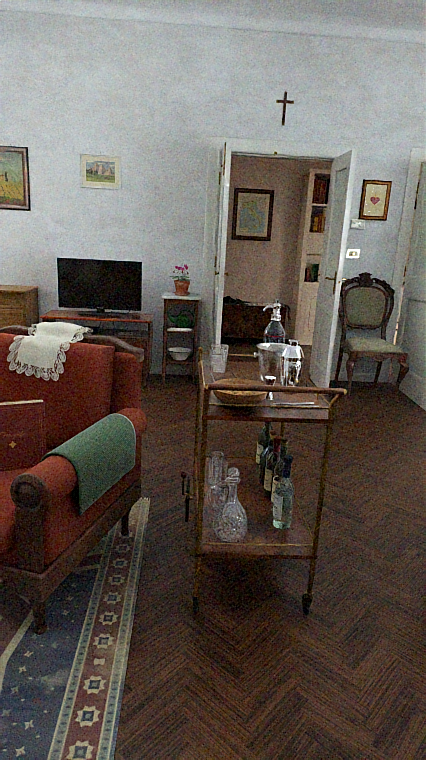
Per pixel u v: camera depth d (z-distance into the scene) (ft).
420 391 14.415
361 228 15.373
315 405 5.826
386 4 12.743
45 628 5.641
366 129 14.692
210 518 6.507
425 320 14.336
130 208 14.975
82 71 13.935
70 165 14.575
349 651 5.655
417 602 6.494
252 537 6.144
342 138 14.728
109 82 14.040
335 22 13.763
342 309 15.606
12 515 5.408
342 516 8.437
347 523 8.235
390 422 13.043
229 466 8.009
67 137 14.370
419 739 4.689
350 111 14.540
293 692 5.104
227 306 21.387
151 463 9.991
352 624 6.058
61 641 5.553
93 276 14.577
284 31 13.894
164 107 14.279
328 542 7.686
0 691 4.919
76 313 14.887
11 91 13.985
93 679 5.106
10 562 5.332
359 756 4.503
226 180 13.231
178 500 8.660
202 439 5.396
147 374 15.880
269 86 14.261
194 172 14.787
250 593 6.491
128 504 7.081
